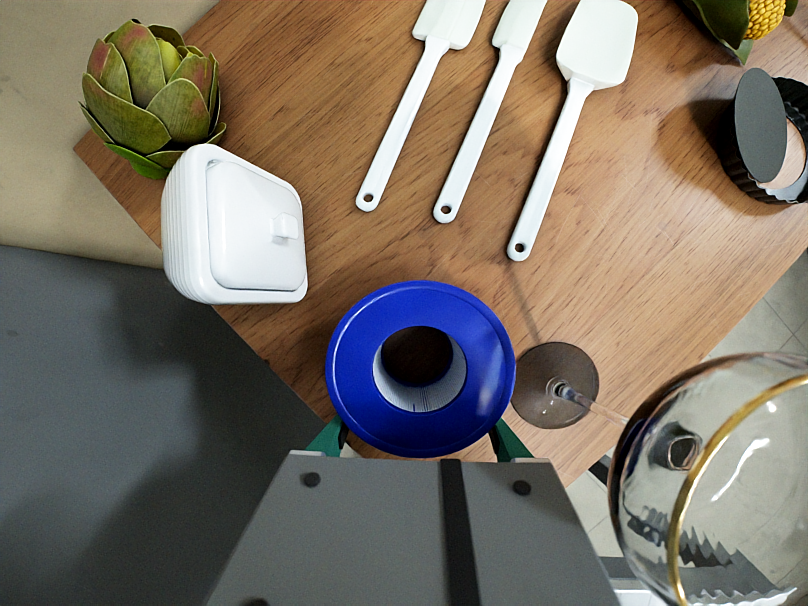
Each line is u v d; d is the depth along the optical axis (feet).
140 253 1.462
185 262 0.520
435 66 0.789
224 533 0.804
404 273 0.820
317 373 0.834
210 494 0.870
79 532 0.556
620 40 0.738
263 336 0.840
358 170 0.824
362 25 0.819
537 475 0.360
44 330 0.830
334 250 0.829
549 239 0.801
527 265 0.805
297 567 0.263
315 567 0.263
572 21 0.735
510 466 0.377
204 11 0.844
